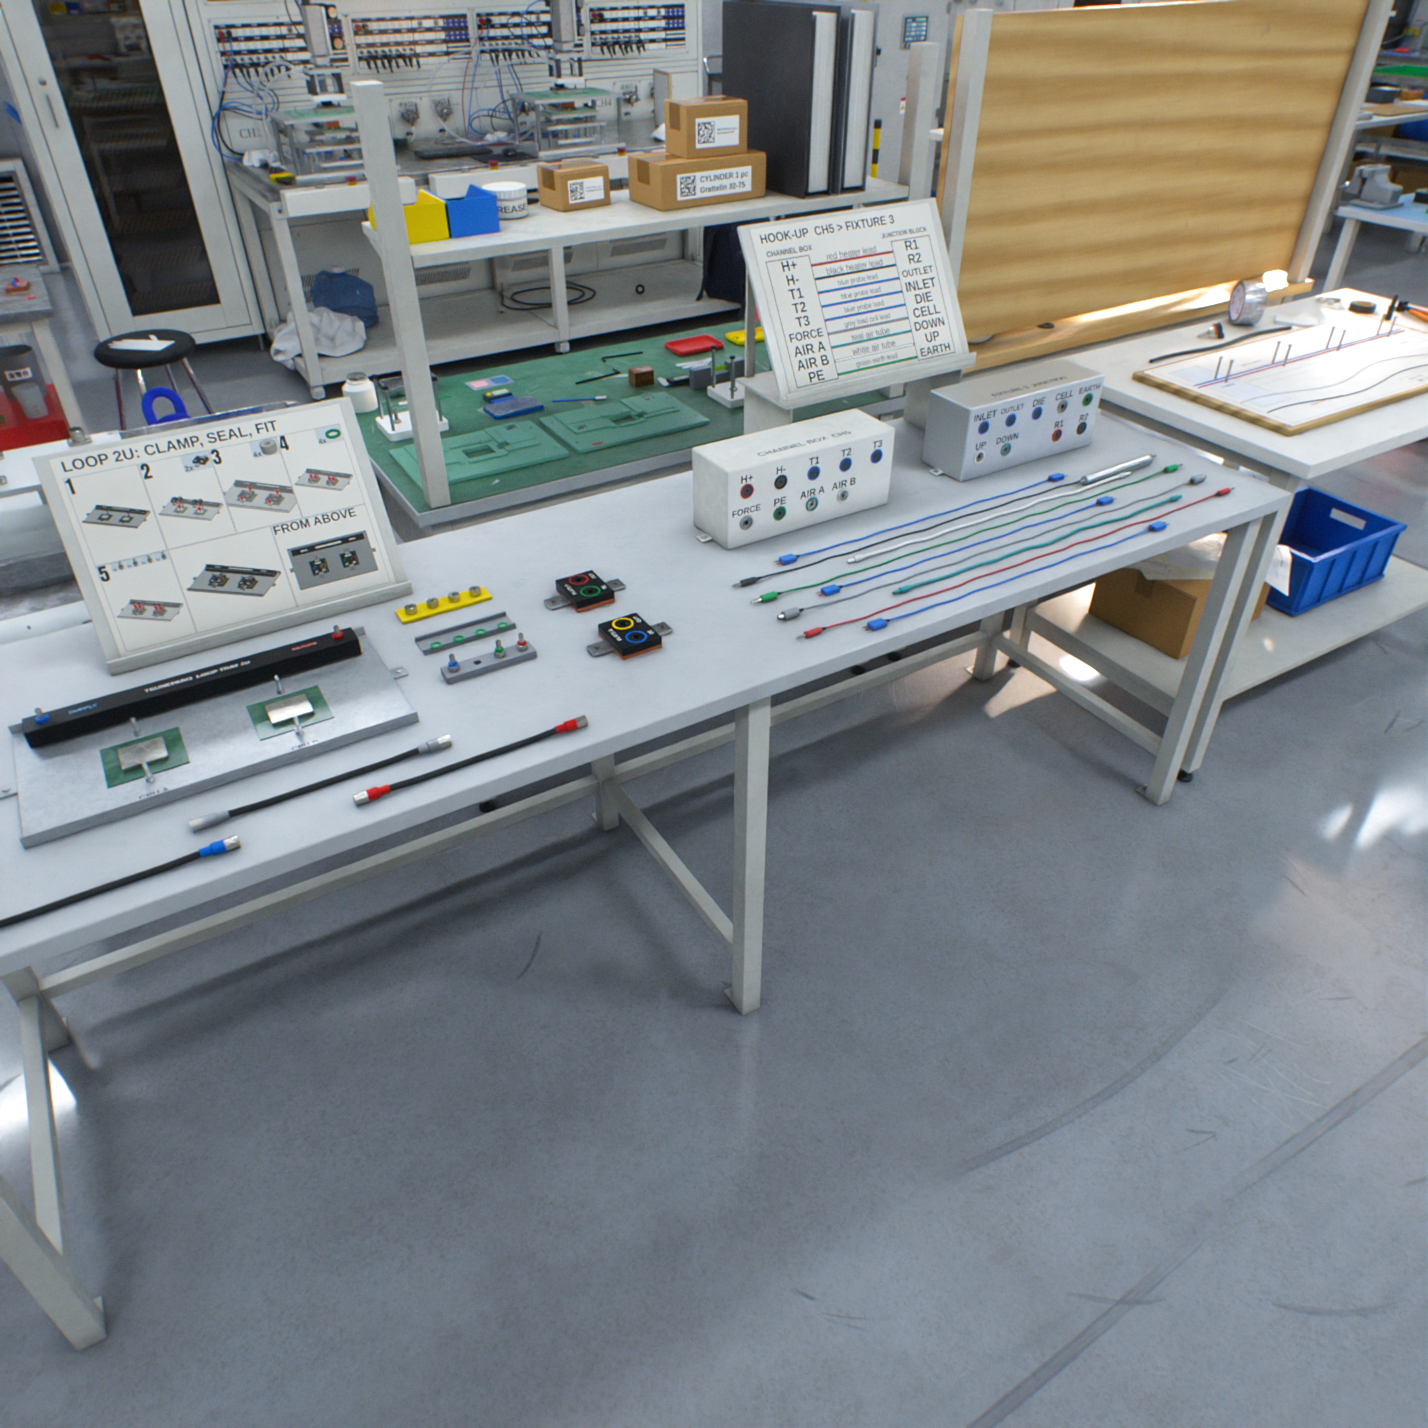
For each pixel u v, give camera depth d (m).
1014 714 2.805
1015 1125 1.848
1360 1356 1.547
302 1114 1.876
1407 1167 1.780
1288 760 2.643
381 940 2.197
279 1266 1.664
